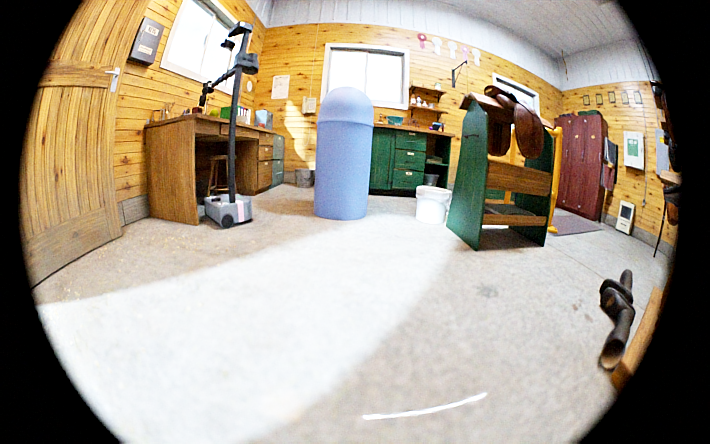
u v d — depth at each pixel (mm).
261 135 2094
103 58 319
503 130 1347
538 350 334
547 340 354
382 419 259
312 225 1429
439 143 2859
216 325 463
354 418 264
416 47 2698
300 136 3052
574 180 2365
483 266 918
